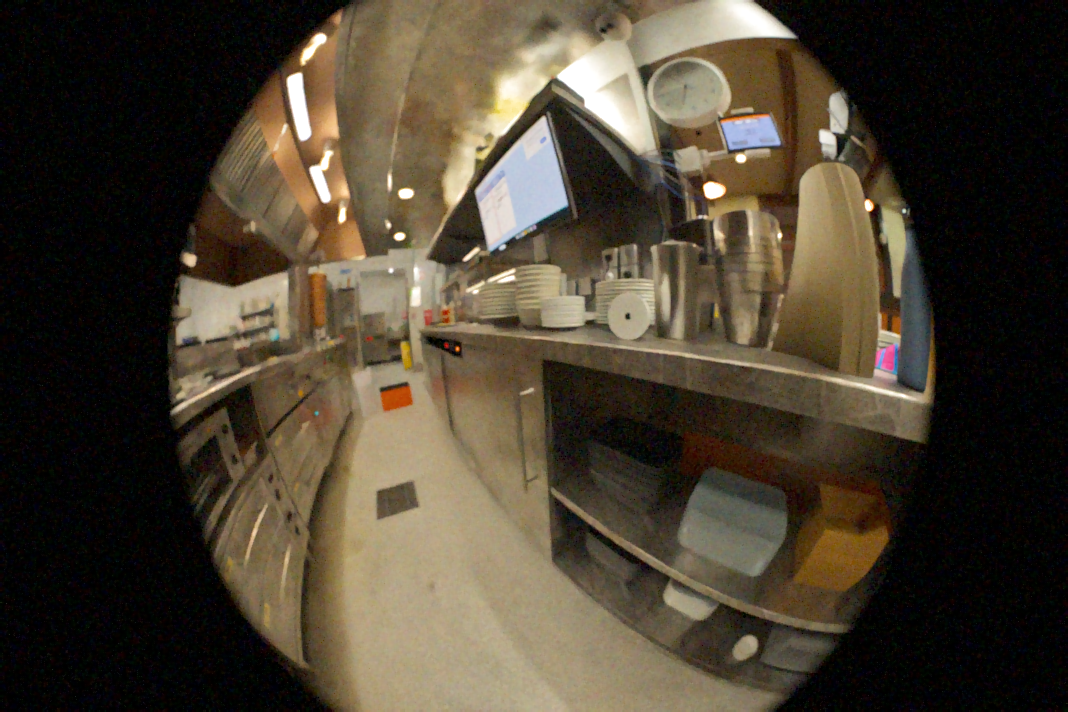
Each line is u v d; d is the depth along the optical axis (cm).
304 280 132.6
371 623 34.6
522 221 85.0
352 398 216.6
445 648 37.3
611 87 75.2
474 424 102.3
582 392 62.0
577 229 120.7
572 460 63.2
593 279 116.2
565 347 41.4
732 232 26.2
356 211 122.3
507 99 72.0
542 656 39.8
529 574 73.6
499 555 82.3
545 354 46.5
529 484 66.4
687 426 82.7
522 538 92.6
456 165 123.6
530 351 50.8
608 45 60.9
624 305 37.5
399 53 22.7
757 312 26.5
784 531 25.3
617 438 62.6
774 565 19.8
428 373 216.7
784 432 51.5
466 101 67.8
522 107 79.3
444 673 27.8
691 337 37.4
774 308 25.0
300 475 60.2
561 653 40.8
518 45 39.1
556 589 66.6
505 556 82.1
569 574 59.2
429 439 181.7
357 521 81.7
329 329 269.8
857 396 7.5
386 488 114.7
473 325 154.4
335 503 86.9
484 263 136.2
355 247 222.8
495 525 99.8
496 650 40.8
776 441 54.1
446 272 371.6
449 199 171.3
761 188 196.6
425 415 231.5
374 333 531.3
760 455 53.6
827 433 36.2
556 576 72.6
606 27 26.2
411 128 74.1
